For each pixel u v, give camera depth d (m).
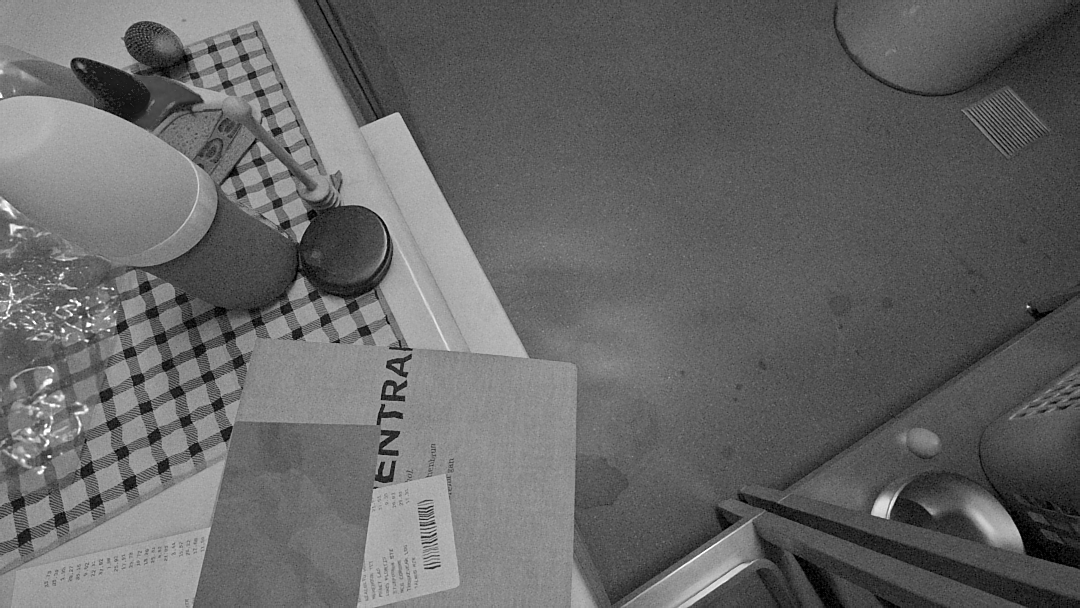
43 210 0.176
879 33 1.350
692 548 1.032
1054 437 0.760
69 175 0.172
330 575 0.257
